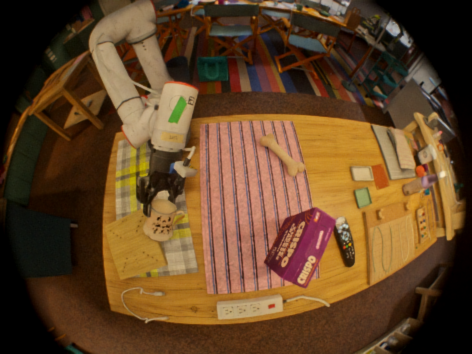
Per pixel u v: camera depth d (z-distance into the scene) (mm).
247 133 603
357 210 529
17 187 990
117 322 958
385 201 538
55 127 1159
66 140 1490
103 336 879
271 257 419
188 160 316
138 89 1660
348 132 626
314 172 568
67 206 1247
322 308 1037
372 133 635
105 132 1487
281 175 559
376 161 590
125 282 453
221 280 466
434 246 1089
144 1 231
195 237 506
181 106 298
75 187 1308
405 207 505
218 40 1436
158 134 309
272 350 935
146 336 945
